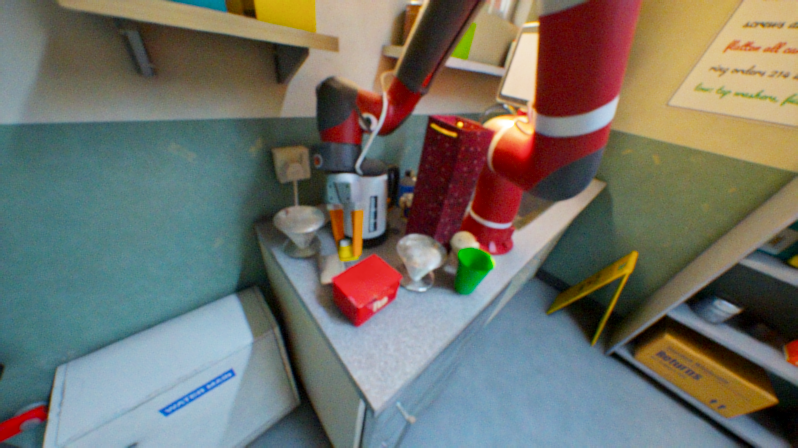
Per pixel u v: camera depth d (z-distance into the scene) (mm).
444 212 557
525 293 1863
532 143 421
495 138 526
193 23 315
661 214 1363
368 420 512
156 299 631
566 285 1872
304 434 1013
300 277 559
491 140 493
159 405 572
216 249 669
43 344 523
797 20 923
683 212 1299
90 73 385
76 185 436
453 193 533
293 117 624
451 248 671
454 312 538
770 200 1070
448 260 681
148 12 288
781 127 1017
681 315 1201
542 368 1390
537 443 1097
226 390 706
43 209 425
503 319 1634
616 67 292
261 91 549
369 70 695
